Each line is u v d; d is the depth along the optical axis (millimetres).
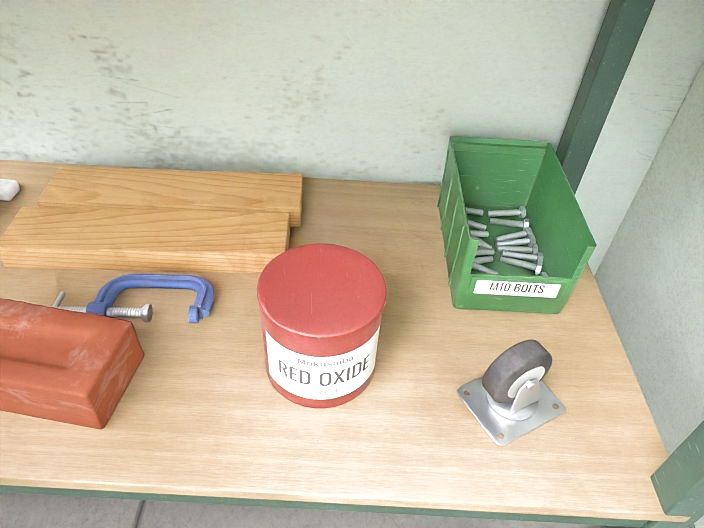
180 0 750
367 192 897
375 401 610
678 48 771
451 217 752
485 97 832
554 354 670
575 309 727
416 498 533
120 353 582
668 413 812
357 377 582
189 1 751
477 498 536
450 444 577
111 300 679
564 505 535
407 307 716
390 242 809
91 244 720
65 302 695
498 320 707
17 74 833
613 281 1001
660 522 546
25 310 599
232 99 849
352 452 565
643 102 829
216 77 825
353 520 725
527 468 561
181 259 727
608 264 1023
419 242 812
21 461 542
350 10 751
